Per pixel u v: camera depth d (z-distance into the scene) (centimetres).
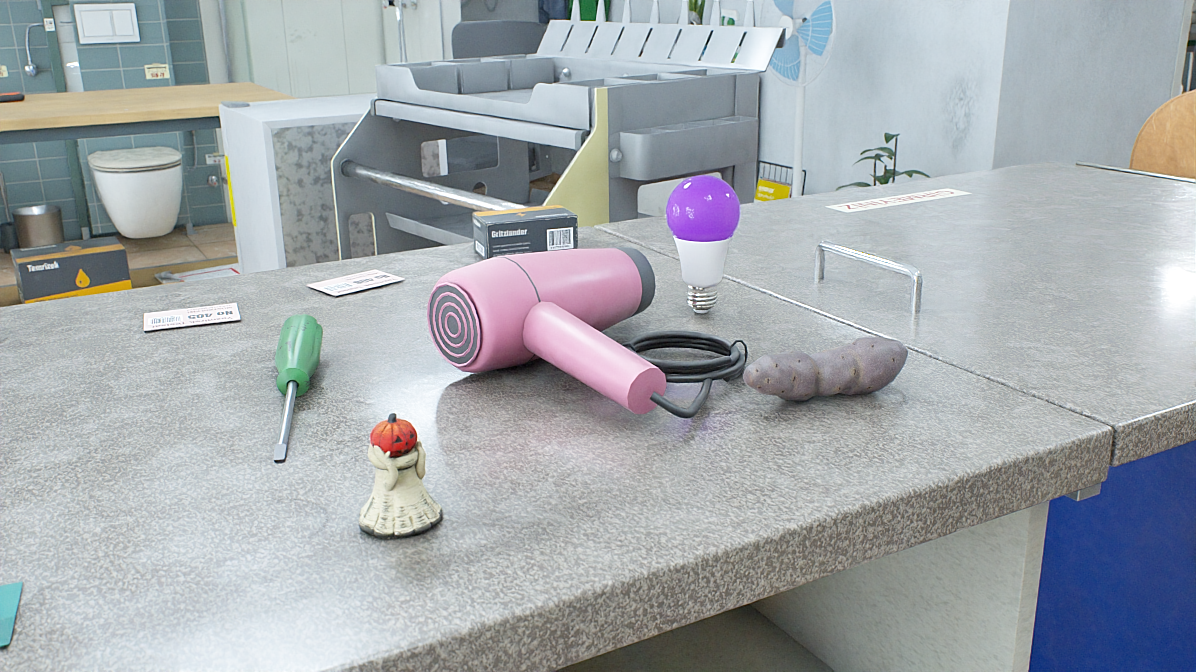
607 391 68.5
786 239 114.4
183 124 315.9
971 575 77.3
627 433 67.2
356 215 285.8
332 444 66.4
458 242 196.2
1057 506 166.6
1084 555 163.8
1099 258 104.7
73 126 302.4
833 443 65.2
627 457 63.8
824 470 61.7
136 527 56.8
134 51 500.2
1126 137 391.1
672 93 168.3
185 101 327.0
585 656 51.2
